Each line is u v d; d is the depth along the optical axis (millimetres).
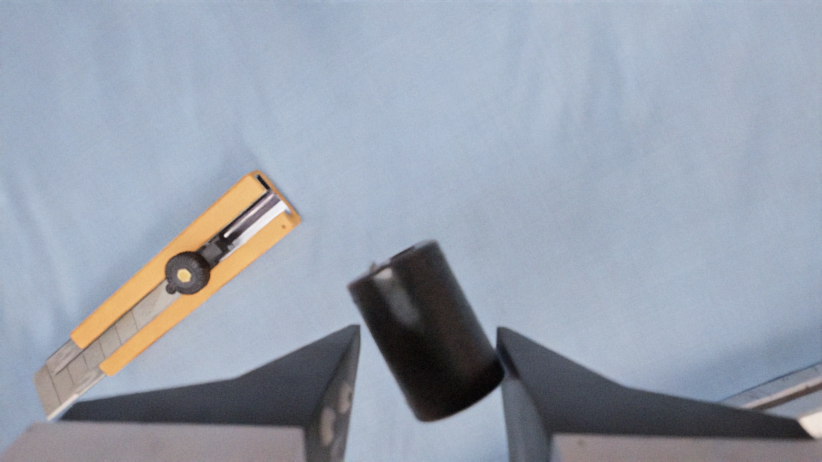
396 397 304
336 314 294
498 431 302
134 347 296
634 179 258
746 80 241
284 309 297
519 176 264
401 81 258
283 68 263
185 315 288
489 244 274
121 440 73
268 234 270
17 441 73
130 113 277
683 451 71
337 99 264
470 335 110
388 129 265
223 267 277
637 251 267
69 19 268
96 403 85
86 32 269
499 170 264
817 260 258
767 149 248
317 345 118
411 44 253
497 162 263
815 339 269
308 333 299
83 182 291
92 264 303
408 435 309
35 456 71
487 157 263
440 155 265
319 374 99
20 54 276
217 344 308
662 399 88
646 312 275
